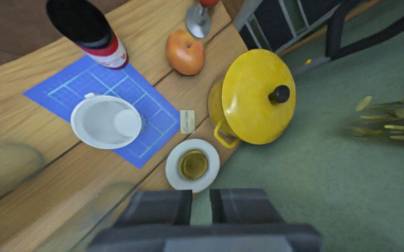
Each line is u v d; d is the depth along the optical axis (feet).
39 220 0.753
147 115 0.891
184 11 0.943
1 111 0.678
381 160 0.487
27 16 2.581
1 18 2.492
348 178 0.503
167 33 0.911
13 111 0.689
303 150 0.715
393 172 0.449
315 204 0.507
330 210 0.469
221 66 1.080
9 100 0.683
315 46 1.921
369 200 0.433
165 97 0.934
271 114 0.757
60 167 0.761
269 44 3.043
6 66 0.675
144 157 0.904
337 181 0.517
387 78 0.732
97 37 0.571
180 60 0.759
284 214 0.548
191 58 0.752
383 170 0.465
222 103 0.702
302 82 1.336
